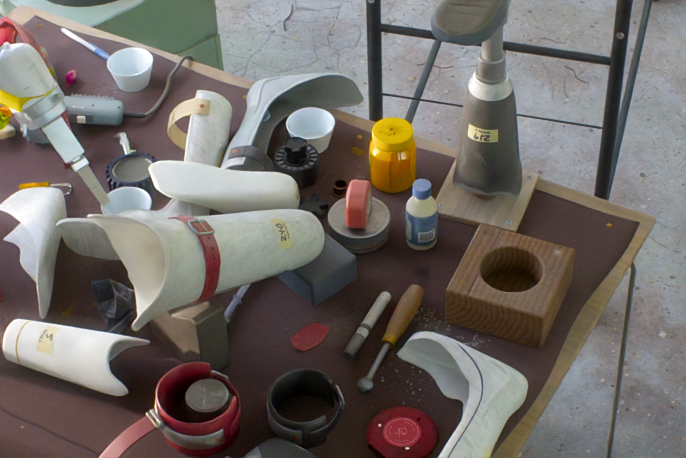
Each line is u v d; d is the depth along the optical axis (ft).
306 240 7.438
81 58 9.134
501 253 7.624
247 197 7.860
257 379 7.378
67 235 7.786
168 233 6.842
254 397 7.300
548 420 10.633
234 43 13.658
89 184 7.403
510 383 7.108
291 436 7.004
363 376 7.369
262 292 7.768
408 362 7.420
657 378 10.852
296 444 7.061
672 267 11.592
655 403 10.697
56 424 7.228
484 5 6.770
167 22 11.739
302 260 7.478
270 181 7.930
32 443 7.134
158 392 7.030
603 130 10.105
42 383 7.405
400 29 9.975
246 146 8.127
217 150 8.207
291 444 6.921
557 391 10.808
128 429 6.972
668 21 13.678
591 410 10.678
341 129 8.605
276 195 7.879
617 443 10.471
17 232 8.101
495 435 6.932
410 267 7.854
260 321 7.634
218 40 12.212
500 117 7.618
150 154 8.519
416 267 7.853
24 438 7.154
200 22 11.966
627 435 10.515
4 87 7.216
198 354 7.241
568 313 7.599
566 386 10.836
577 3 13.899
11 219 8.201
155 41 11.775
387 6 13.955
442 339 7.214
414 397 7.269
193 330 7.125
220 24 13.858
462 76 13.231
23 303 7.774
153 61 9.085
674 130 12.663
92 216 6.793
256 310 7.684
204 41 12.123
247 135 8.228
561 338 7.488
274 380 7.370
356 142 8.526
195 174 7.943
